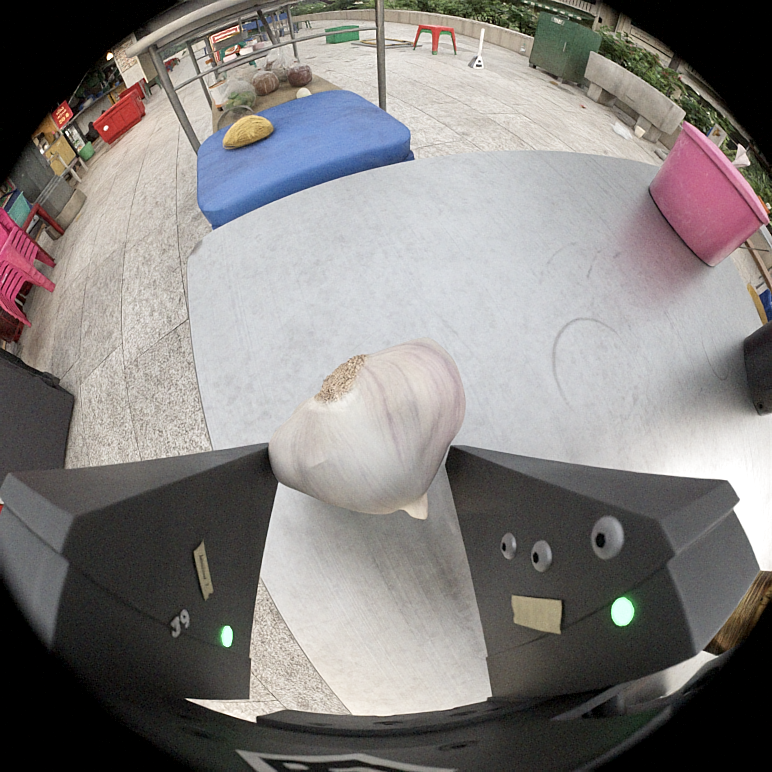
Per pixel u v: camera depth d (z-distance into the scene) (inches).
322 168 11.81
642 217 6.92
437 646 4.05
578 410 5.20
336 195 6.69
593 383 5.34
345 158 11.83
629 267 6.20
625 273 6.13
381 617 4.26
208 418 5.24
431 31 48.68
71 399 25.39
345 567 4.53
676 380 5.33
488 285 5.91
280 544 4.62
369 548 4.63
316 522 4.75
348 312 5.75
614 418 5.14
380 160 12.73
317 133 12.47
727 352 5.57
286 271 6.05
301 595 4.36
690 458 4.78
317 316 5.74
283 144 12.28
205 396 5.35
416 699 3.63
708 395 5.20
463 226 6.35
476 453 3.39
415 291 5.86
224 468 2.30
